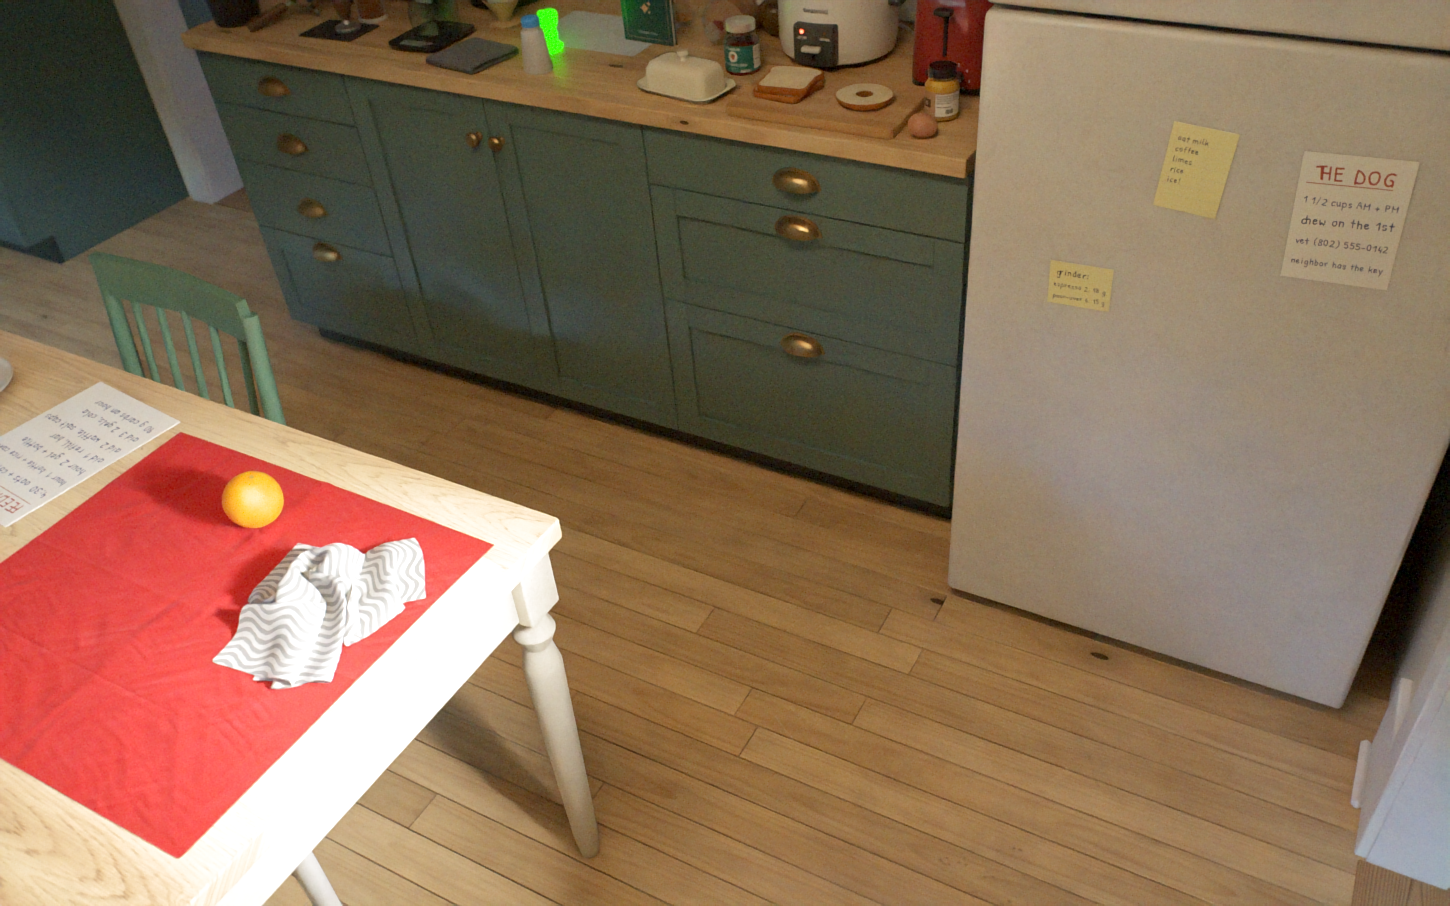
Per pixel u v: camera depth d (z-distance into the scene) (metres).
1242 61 1.548
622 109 2.268
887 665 2.307
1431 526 2.279
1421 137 1.499
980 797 2.058
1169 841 1.970
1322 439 1.811
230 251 3.849
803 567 2.536
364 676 1.363
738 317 2.473
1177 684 2.229
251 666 1.383
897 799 2.065
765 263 2.363
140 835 1.208
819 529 2.629
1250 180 1.634
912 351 2.306
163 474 1.686
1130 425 1.964
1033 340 1.957
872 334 2.329
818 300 2.354
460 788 2.136
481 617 1.459
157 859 1.186
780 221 2.264
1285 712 2.164
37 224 3.738
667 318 2.575
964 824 2.018
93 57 3.759
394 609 1.433
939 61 2.088
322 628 1.414
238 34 2.729
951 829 2.012
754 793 2.091
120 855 1.192
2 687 1.381
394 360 3.276
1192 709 2.181
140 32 3.770
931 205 2.093
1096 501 2.092
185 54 3.900
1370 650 2.266
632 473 2.823
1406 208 1.556
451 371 3.195
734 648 2.370
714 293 2.466
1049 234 1.829
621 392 2.806
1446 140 1.488
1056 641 2.330
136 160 3.982
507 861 2.012
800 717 2.219
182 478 1.676
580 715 2.252
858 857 1.980
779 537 2.615
